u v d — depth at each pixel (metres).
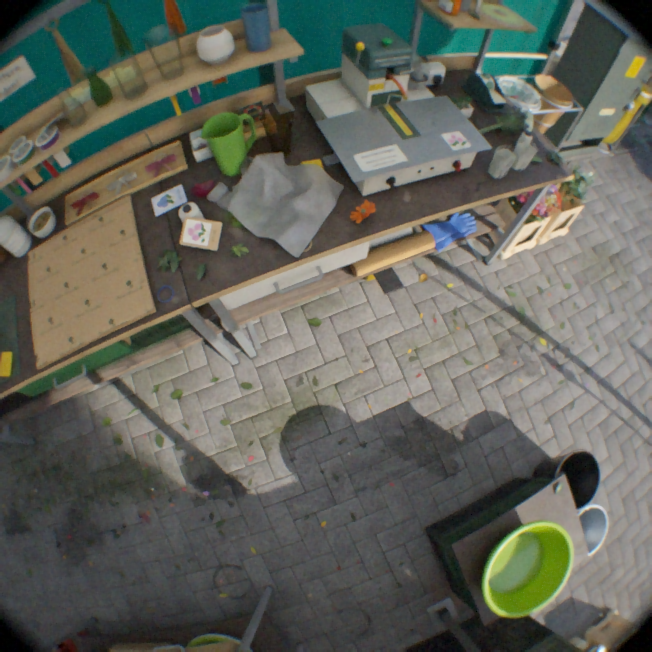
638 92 1.572
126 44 0.751
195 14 0.970
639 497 1.639
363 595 1.573
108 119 0.853
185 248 1.118
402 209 1.153
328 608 1.552
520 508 1.258
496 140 1.263
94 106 0.878
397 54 0.932
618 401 1.835
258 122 1.220
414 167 1.097
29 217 1.177
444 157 1.070
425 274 2.069
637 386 1.857
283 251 1.109
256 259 1.102
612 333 1.964
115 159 1.217
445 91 1.349
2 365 0.985
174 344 1.651
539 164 1.234
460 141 1.094
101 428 1.823
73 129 0.850
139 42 0.981
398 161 1.060
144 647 1.159
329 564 1.629
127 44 0.749
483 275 2.075
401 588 1.580
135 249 1.101
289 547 1.658
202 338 1.660
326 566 1.626
